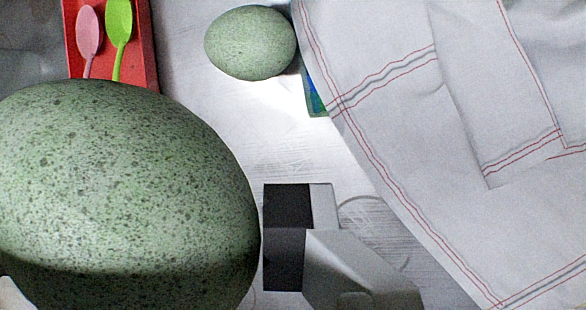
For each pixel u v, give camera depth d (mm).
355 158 378
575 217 306
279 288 99
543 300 323
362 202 384
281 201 97
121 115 89
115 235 79
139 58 458
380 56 349
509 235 332
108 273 79
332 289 88
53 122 85
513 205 326
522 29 274
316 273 91
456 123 334
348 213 392
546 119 298
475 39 296
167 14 435
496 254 339
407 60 341
